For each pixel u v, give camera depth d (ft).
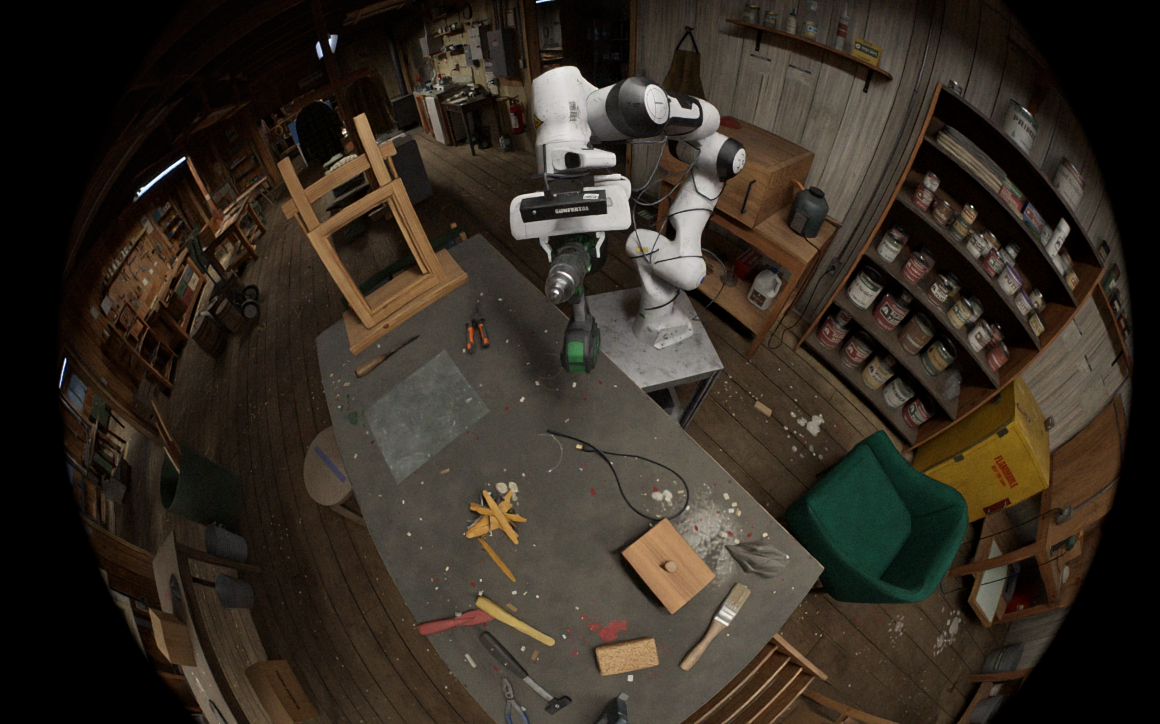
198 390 5.766
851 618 3.191
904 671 2.066
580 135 1.372
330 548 4.041
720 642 1.566
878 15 1.659
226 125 9.381
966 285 3.009
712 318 6.780
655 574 1.718
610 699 1.370
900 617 2.865
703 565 1.728
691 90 5.391
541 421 2.554
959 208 2.561
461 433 2.495
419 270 3.558
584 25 11.271
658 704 1.326
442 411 2.603
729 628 1.619
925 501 2.537
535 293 3.334
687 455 2.369
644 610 1.751
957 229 2.415
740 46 3.989
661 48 5.186
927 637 2.314
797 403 5.588
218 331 6.488
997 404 2.516
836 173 4.320
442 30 9.768
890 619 2.922
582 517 2.136
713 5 3.624
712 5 3.637
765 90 4.326
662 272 2.819
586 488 2.254
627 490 2.239
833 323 5.333
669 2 4.128
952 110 1.741
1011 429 1.971
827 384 5.784
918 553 2.138
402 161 8.709
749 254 6.333
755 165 3.669
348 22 6.780
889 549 2.537
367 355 2.947
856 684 2.341
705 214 2.618
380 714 2.325
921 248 3.432
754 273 6.568
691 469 2.306
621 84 1.206
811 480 4.735
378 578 3.887
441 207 9.803
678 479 2.269
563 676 1.480
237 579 2.836
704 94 5.205
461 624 1.640
